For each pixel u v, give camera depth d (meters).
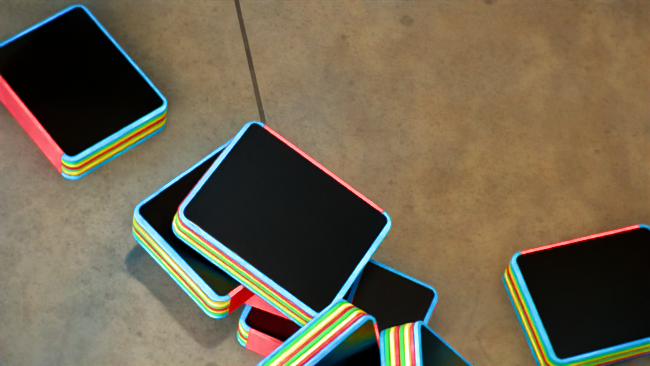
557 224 1.674
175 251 1.449
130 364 1.512
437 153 1.700
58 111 1.607
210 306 1.447
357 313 1.388
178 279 1.469
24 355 1.500
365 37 1.771
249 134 1.459
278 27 1.760
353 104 1.718
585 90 1.778
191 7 1.756
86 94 1.623
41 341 1.510
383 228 1.459
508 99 1.754
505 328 1.596
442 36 1.789
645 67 1.811
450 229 1.650
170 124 1.668
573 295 1.581
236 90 1.704
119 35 1.721
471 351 1.576
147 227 1.458
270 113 1.695
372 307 1.540
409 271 1.615
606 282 1.596
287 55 1.740
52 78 1.627
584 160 1.725
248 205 1.429
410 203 1.660
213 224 1.412
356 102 1.720
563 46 1.808
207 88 1.700
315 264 1.425
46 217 1.584
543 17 1.827
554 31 1.818
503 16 1.819
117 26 1.727
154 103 1.630
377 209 1.465
